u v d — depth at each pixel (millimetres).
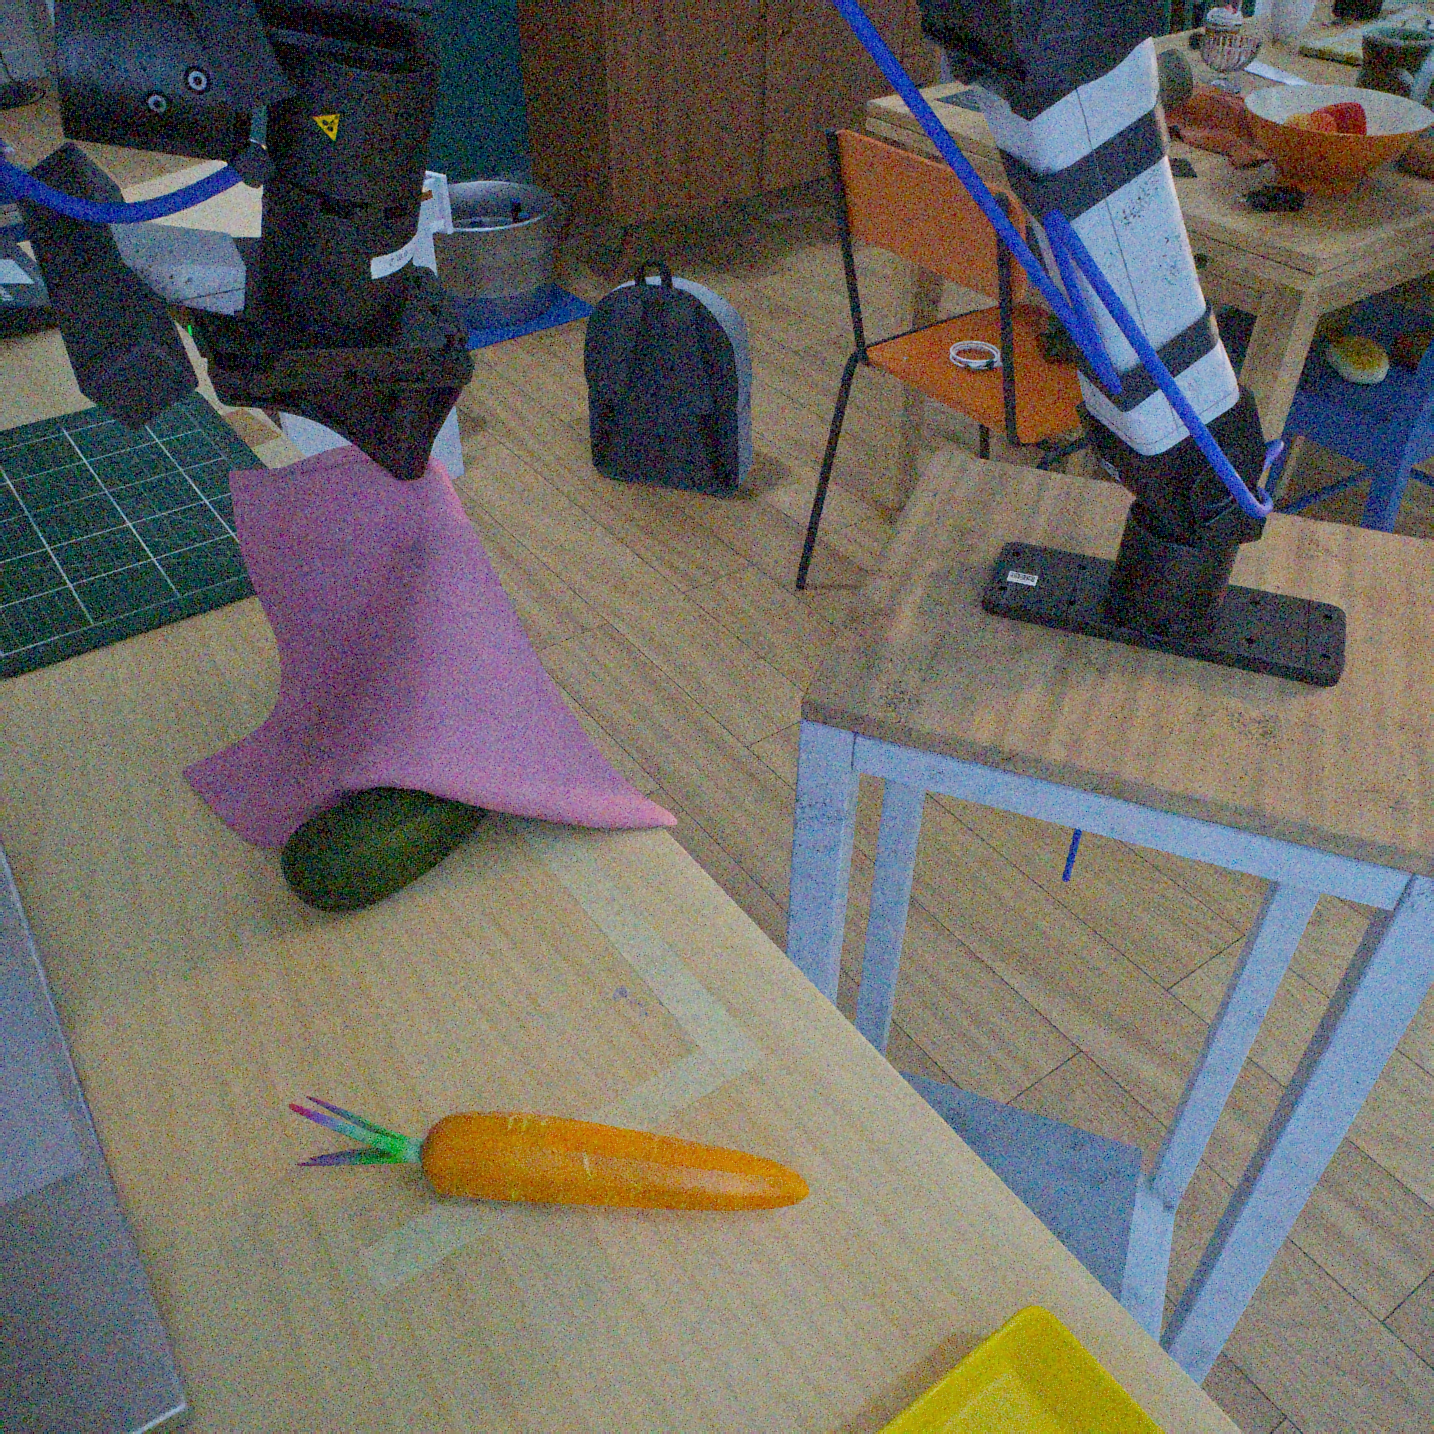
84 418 944
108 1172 475
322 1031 537
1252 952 1053
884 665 728
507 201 3332
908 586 788
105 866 608
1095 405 665
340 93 431
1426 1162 1482
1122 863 1838
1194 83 2079
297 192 460
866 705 701
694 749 2024
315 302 489
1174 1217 1289
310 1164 479
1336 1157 1486
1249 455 660
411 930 578
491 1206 477
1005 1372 428
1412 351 2009
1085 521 845
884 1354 437
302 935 576
